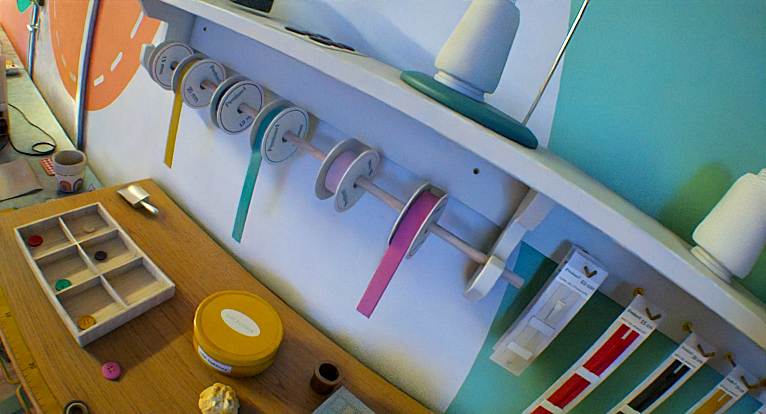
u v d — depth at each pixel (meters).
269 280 0.654
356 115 0.473
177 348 0.443
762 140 0.275
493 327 0.480
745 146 0.287
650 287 0.358
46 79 1.097
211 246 0.657
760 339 0.191
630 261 0.364
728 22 0.263
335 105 0.483
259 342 0.473
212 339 0.440
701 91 0.299
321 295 0.603
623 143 0.355
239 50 0.535
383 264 0.394
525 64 0.383
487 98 0.412
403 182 0.487
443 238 0.386
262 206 0.614
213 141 0.635
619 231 0.233
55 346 0.337
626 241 0.232
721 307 0.205
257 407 0.428
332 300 0.595
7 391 0.731
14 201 0.624
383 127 0.460
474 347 0.500
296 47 0.313
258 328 0.494
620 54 0.332
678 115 0.319
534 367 0.466
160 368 0.404
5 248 0.390
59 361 0.325
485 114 0.283
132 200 0.646
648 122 0.337
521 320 0.391
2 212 0.574
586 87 0.359
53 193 0.723
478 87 0.312
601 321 0.410
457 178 0.435
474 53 0.298
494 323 0.478
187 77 0.465
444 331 0.515
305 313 0.633
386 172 0.494
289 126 0.444
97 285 0.446
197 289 0.553
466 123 0.266
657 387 0.329
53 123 0.954
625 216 0.236
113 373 0.356
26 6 1.172
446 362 0.528
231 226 0.666
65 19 0.913
